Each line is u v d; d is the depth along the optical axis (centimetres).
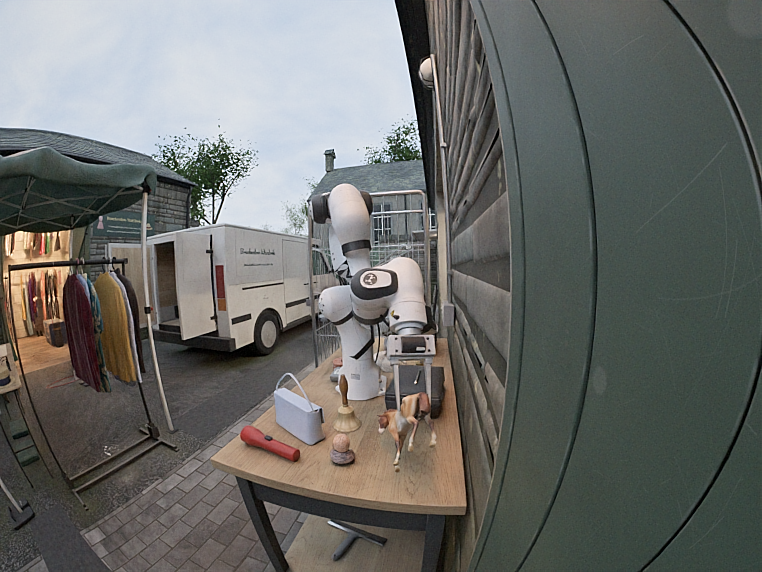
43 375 180.8
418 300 61.7
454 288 108.8
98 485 82.2
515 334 24.4
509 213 25.5
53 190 128.7
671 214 5.7
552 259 16.3
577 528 8.4
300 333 522.7
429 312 63.2
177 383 265.9
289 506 55.8
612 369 9.4
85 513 48.1
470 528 38.4
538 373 18.4
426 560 48.1
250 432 61.0
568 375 13.5
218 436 178.8
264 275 381.4
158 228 480.2
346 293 87.1
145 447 143.3
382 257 869.5
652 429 5.9
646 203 7.0
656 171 6.0
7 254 200.6
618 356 9.1
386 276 62.9
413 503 43.8
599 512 7.2
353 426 71.6
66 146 249.1
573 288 13.4
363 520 51.7
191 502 106.3
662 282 6.4
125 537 55.6
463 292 78.1
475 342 56.6
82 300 98.5
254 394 257.7
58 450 83.0
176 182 510.6
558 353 15.1
